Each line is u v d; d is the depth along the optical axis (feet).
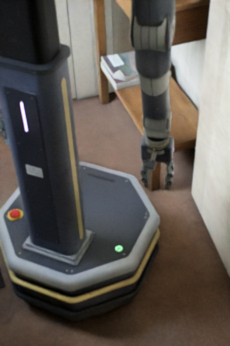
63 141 4.298
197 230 6.602
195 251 6.377
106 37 8.000
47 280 5.206
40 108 4.032
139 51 3.862
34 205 4.890
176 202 6.941
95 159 7.572
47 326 5.746
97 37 7.661
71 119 4.318
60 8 7.467
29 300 5.617
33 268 5.251
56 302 5.514
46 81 3.862
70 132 4.364
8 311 5.891
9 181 7.315
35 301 5.590
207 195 6.324
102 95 8.343
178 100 7.301
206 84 5.679
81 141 7.857
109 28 7.919
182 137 6.758
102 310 5.687
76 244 5.194
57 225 4.964
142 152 4.905
